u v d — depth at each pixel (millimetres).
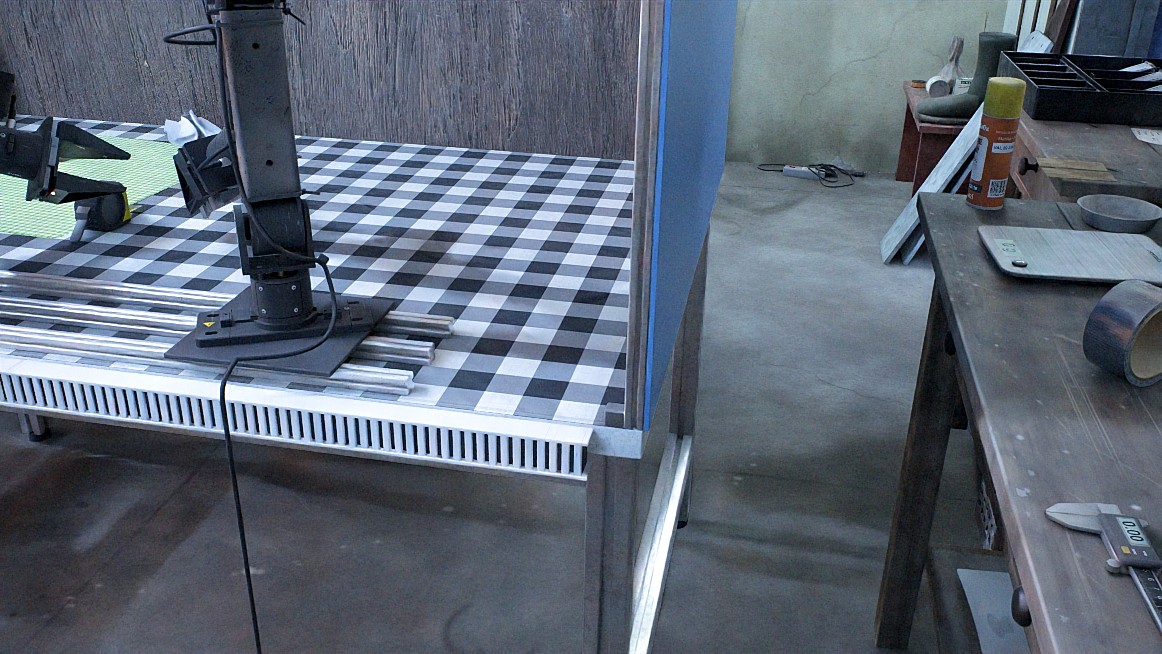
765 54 4319
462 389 1118
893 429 2519
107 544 2065
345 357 1127
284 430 1100
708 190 1532
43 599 1916
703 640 1851
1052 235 1371
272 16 1061
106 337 1169
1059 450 925
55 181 1396
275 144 1111
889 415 2579
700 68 1197
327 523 2140
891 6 4149
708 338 2951
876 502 2243
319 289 1351
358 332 1178
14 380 1145
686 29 1005
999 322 1166
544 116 1897
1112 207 1505
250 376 1132
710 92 1379
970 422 1283
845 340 2955
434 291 1352
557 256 1470
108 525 2120
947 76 4005
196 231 1532
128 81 2034
